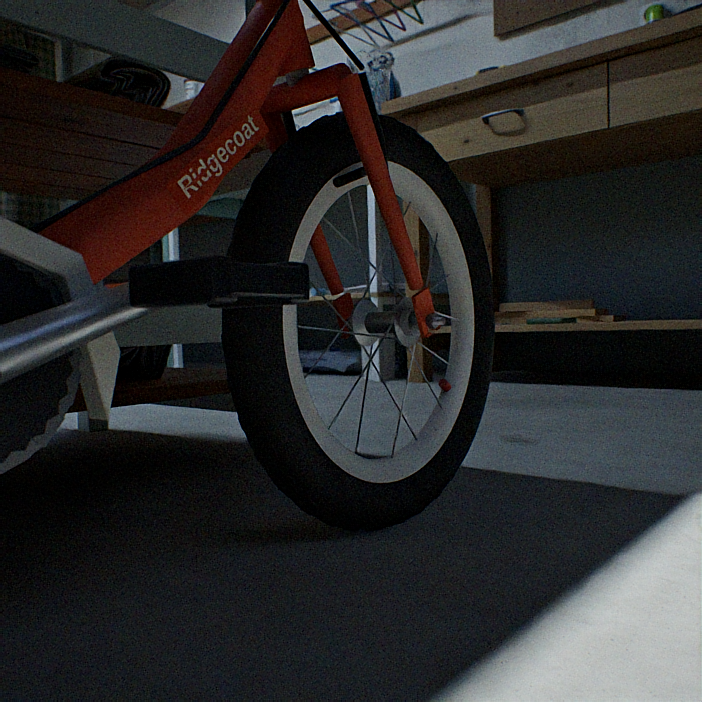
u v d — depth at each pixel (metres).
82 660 0.412
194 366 3.492
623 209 2.271
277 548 0.607
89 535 0.663
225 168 0.487
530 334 2.509
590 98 1.782
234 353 0.520
